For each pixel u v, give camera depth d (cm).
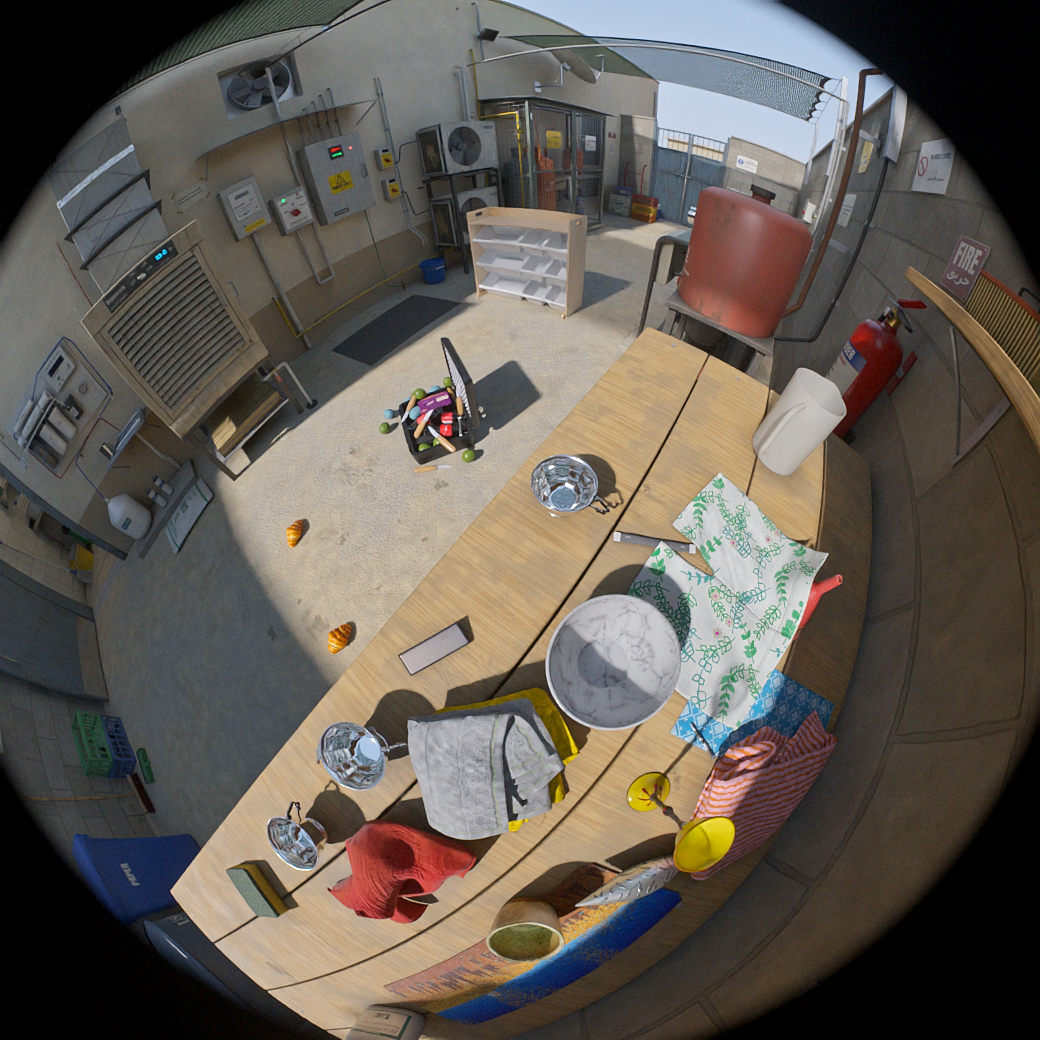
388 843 19.2
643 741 27.4
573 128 195.1
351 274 220.7
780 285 59.4
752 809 17.7
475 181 226.8
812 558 30.7
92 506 105.0
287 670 111.7
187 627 119.4
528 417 169.5
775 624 30.6
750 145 191.3
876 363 35.1
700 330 149.1
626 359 56.0
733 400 50.1
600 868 19.4
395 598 127.2
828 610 30.6
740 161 230.2
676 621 33.3
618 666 31.6
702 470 43.2
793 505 39.1
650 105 273.3
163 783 65.5
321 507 151.4
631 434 47.0
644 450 45.4
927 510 22.0
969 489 12.5
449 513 144.8
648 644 30.5
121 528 120.9
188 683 103.2
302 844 19.3
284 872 16.7
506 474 152.8
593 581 36.9
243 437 163.4
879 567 31.2
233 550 142.3
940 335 17.2
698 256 71.0
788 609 29.7
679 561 36.6
